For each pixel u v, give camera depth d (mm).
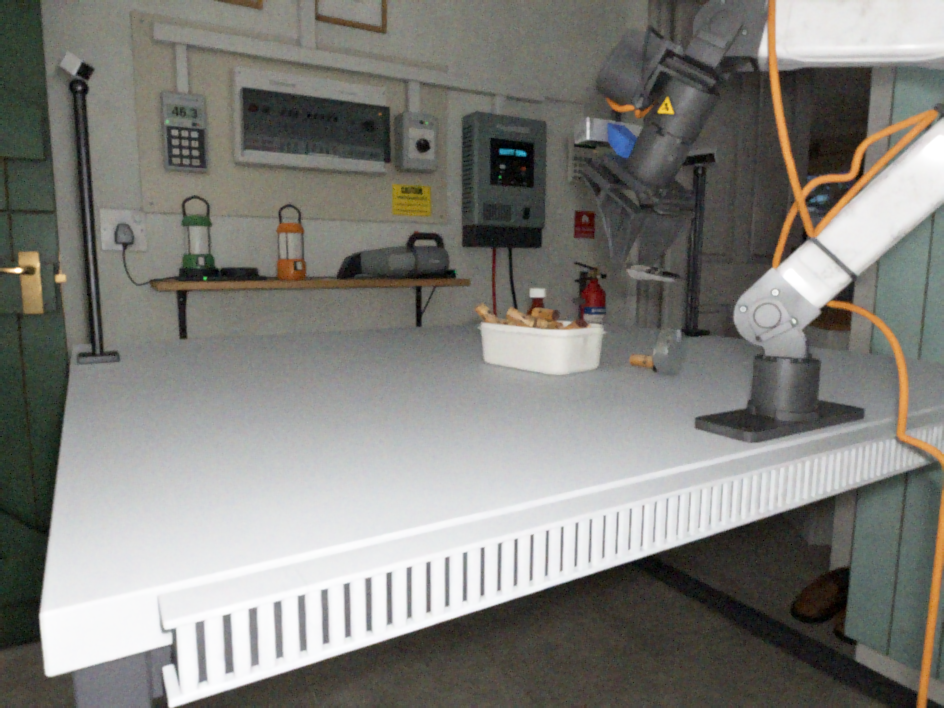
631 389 840
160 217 1829
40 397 1583
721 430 612
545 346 932
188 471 502
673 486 482
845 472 596
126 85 1747
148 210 1797
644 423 661
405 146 2084
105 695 325
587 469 512
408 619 373
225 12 1849
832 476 584
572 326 1017
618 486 484
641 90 662
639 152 691
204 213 1872
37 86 1503
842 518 1957
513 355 986
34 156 1500
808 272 611
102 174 1744
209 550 365
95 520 406
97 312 1046
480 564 392
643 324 2681
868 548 1459
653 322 2709
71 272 1735
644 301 2668
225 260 1932
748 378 924
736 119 2755
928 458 681
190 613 304
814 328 2253
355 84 1990
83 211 1021
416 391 820
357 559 361
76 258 1737
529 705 1424
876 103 1795
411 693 1462
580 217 2598
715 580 1992
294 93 1900
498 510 429
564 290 2605
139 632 320
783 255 3014
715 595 1480
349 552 370
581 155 2533
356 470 507
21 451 1577
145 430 624
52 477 1616
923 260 1324
